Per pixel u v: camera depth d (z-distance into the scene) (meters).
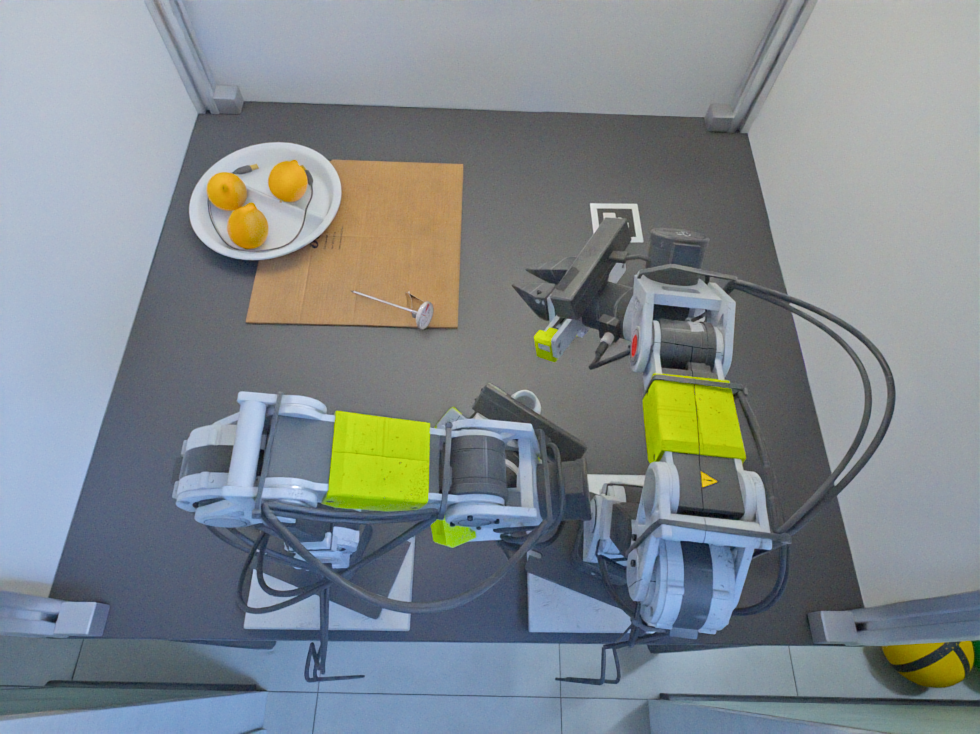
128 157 0.928
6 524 0.699
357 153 1.125
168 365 0.921
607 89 1.146
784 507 0.860
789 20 0.980
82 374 0.830
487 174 1.115
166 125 1.039
